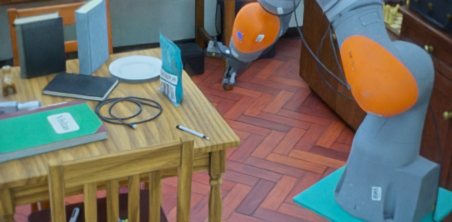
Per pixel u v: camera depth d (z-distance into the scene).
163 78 2.439
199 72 4.346
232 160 3.559
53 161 1.846
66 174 1.870
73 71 2.631
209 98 4.115
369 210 1.991
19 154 2.124
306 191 2.120
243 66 2.394
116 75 2.563
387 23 3.373
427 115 3.022
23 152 2.127
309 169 3.500
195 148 2.194
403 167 1.956
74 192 2.165
